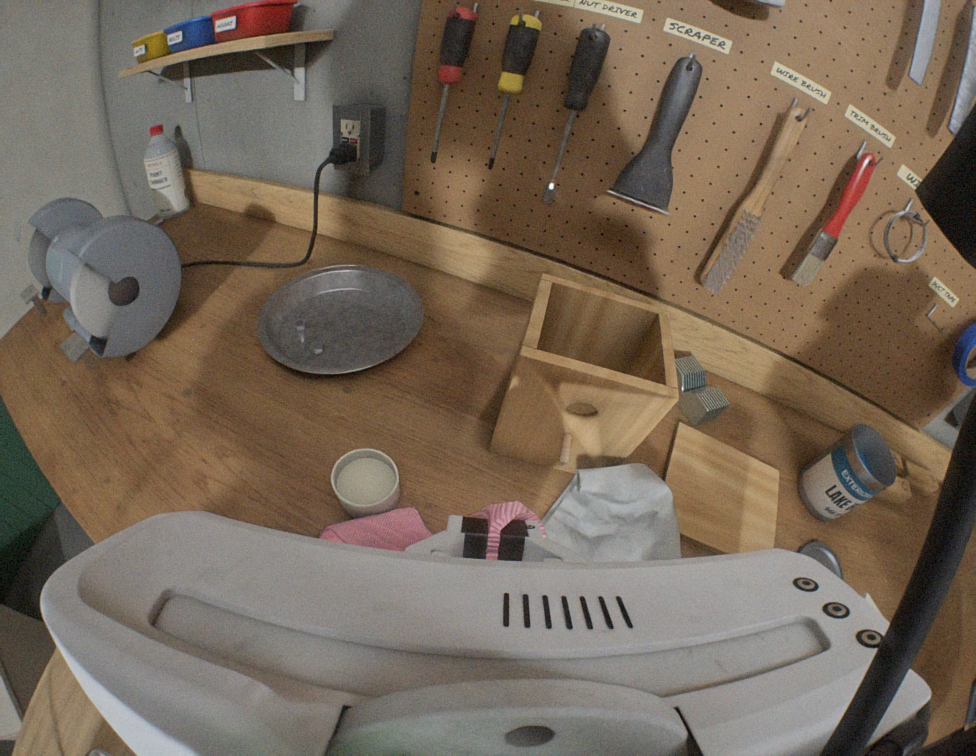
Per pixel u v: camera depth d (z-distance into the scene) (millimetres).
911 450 516
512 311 624
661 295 546
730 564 94
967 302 305
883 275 368
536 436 407
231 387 443
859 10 162
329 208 646
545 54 364
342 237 685
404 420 460
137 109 599
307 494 377
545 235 548
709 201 424
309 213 669
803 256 414
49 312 447
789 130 292
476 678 56
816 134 304
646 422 353
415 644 62
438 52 395
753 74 292
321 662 54
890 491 451
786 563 90
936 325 336
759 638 62
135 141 683
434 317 587
